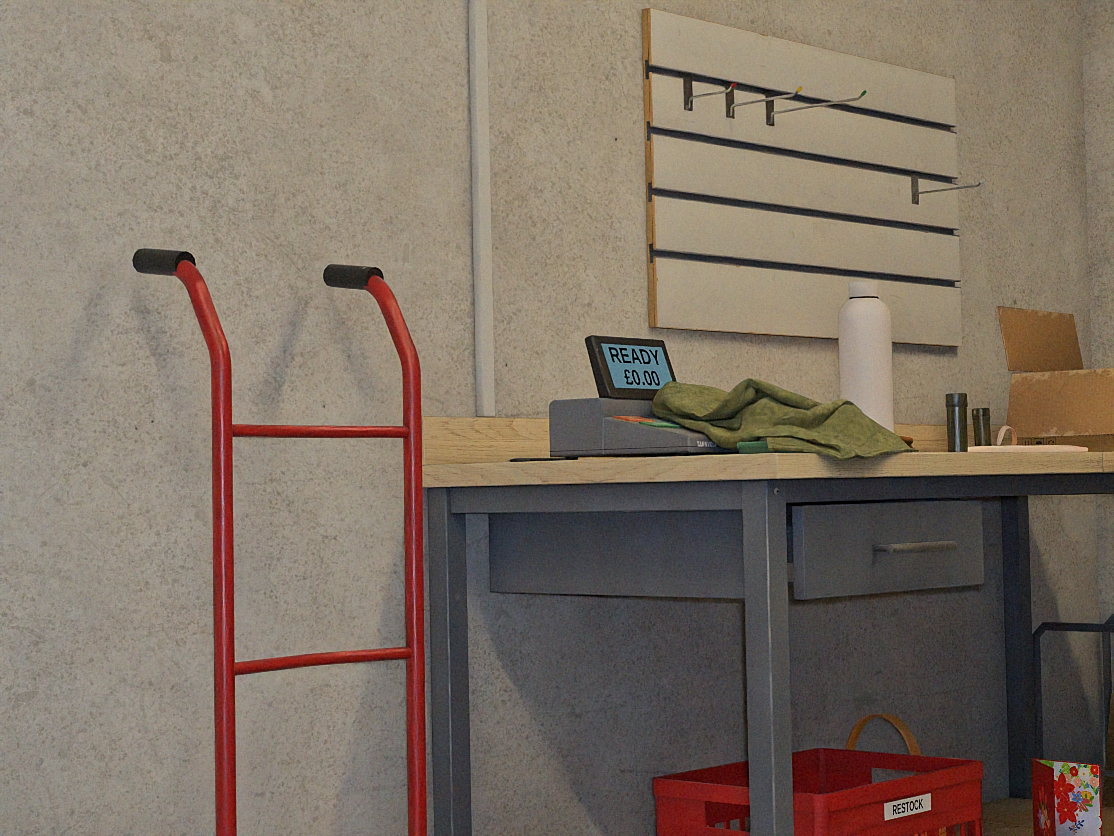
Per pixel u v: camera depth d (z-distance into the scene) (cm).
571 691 323.6
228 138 279.4
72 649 258.8
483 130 311.9
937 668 397.1
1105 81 442.3
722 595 273.0
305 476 286.8
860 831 290.3
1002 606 414.6
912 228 395.5
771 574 259.0
